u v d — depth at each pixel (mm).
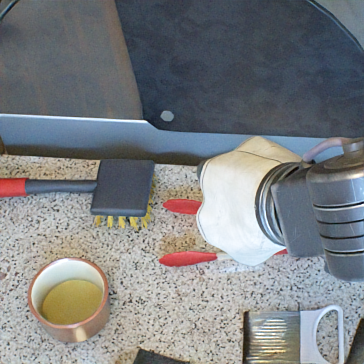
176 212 1175
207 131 1199
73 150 1294
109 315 1095
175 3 1030
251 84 1117
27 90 1209
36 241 1173
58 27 1108
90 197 1204
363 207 561
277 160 687
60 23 1102
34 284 1083
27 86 1203
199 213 705
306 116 1147
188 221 1168
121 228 1172
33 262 1155
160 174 1214
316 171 586
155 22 1059
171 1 1029
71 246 1164
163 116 1183
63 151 1299
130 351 1072
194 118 1183
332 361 1038
